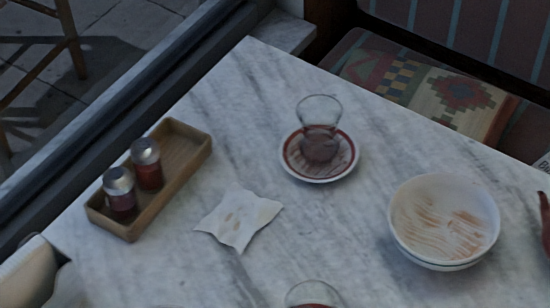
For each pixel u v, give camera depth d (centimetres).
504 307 110.8
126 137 158.4
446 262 108.2
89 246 118.3
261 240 118.1
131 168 124.6
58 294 107.8
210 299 112.8
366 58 169.9
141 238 118.8
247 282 114.1
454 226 117.5
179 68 166.0
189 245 117.9
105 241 118.7
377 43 183.0
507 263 114.7
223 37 171.1
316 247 117.1
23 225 145.1
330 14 190.2
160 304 112.5
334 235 118.2
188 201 122.4
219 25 172.5
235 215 119.4
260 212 119.4
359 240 117.6
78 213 121.7
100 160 154.9
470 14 168.1
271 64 138.2
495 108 161.3
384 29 195.4
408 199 117.5
